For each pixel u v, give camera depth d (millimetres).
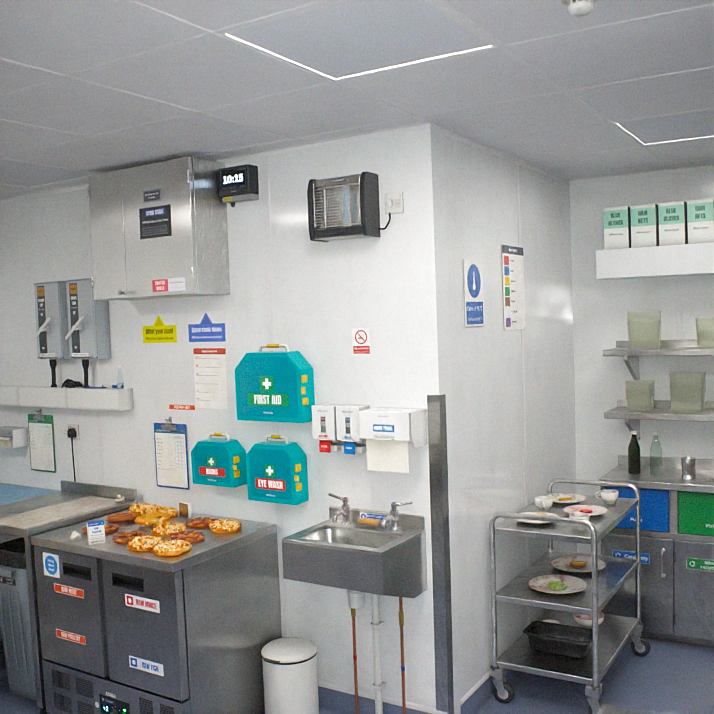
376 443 3369
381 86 2760
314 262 3646
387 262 3451
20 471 4855
